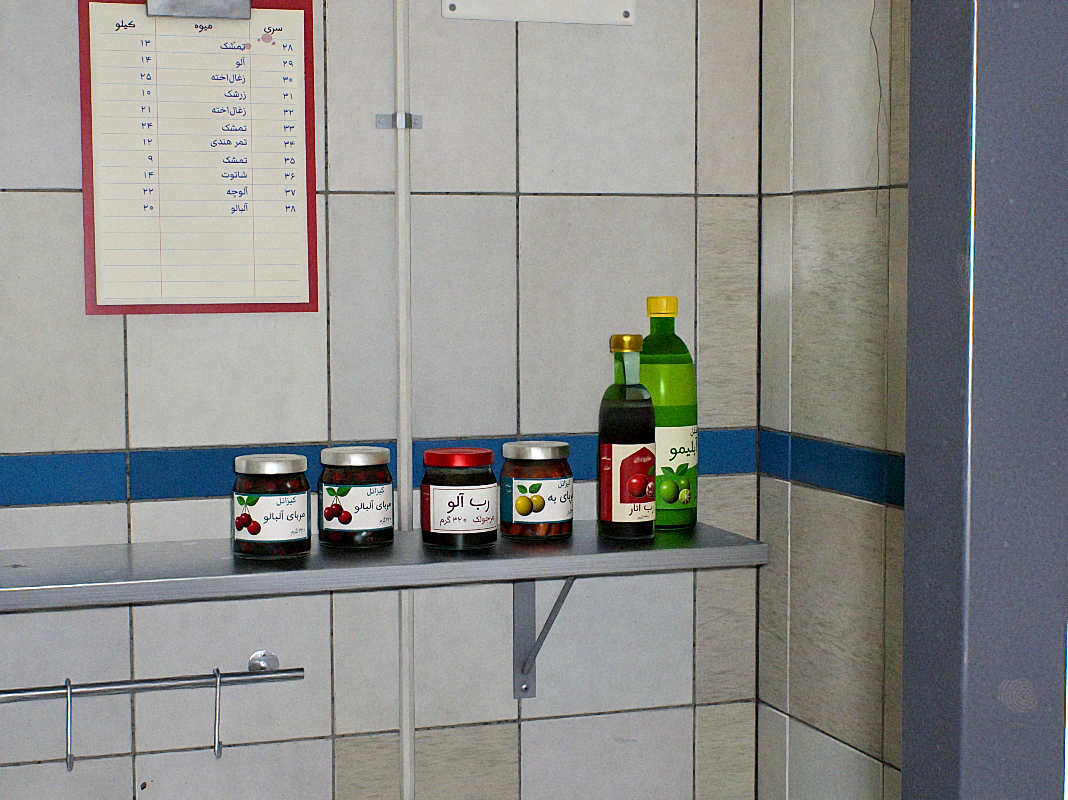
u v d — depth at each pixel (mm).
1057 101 607
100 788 1872
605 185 1998
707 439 2057
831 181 1904
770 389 2047
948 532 617
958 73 604
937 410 621
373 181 1916
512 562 1760
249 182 1865
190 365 1870
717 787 2092
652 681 2058
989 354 606
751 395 2071
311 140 1884
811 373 1956
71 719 1805
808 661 1981
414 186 1931
